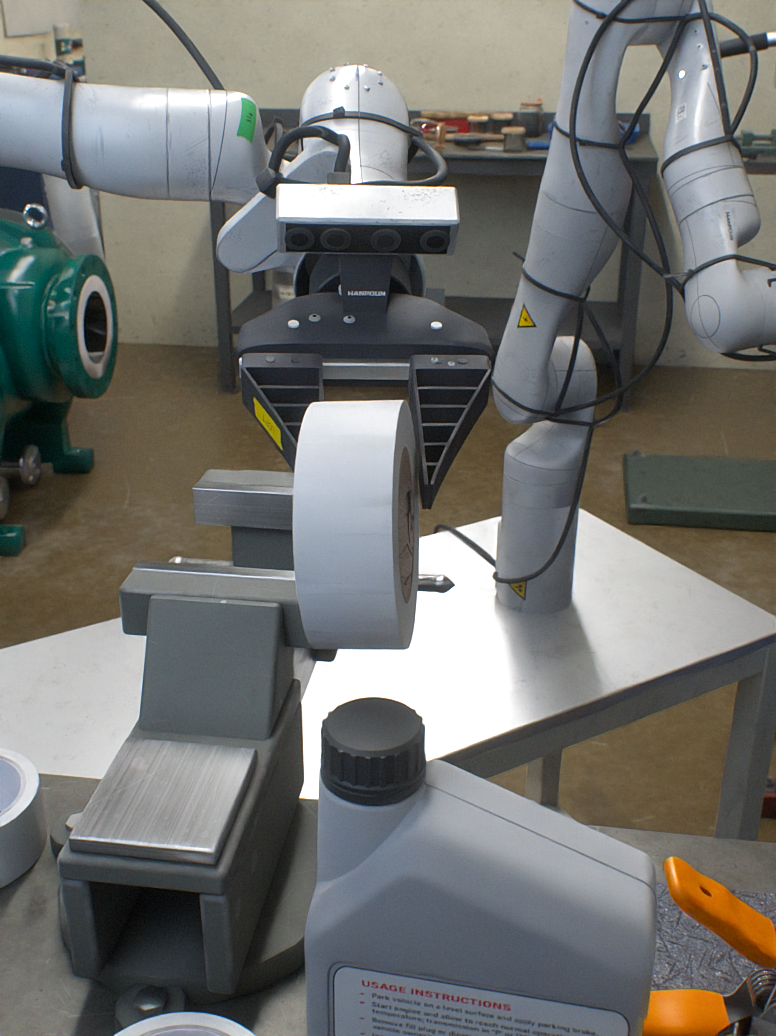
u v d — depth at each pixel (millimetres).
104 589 2903
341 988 469
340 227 571
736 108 4126
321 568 454
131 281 4732
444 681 1289
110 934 655
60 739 1193
